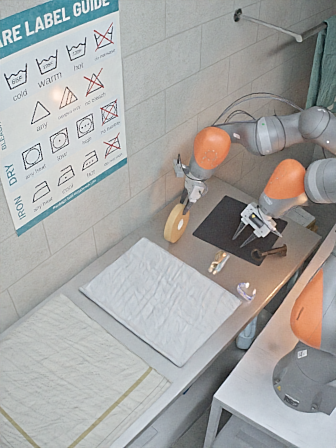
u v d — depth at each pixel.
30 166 1.411
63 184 1.566
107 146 1.648
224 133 1.706
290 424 1.419
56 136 1.436
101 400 1.466
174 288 1.798
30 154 1.387
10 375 1.511
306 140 1.722
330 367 1.309
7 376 1.507
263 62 2.215
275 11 2.069
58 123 1.415
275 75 2.377
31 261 1.628
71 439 1.364
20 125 1.303
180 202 1.950
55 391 1.480
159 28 1.552
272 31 2.137
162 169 1.997
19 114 1.280
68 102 1.404
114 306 1.733
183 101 1.874
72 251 1.788
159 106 1.771
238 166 2.550
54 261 1.730
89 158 1.605
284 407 1.463
